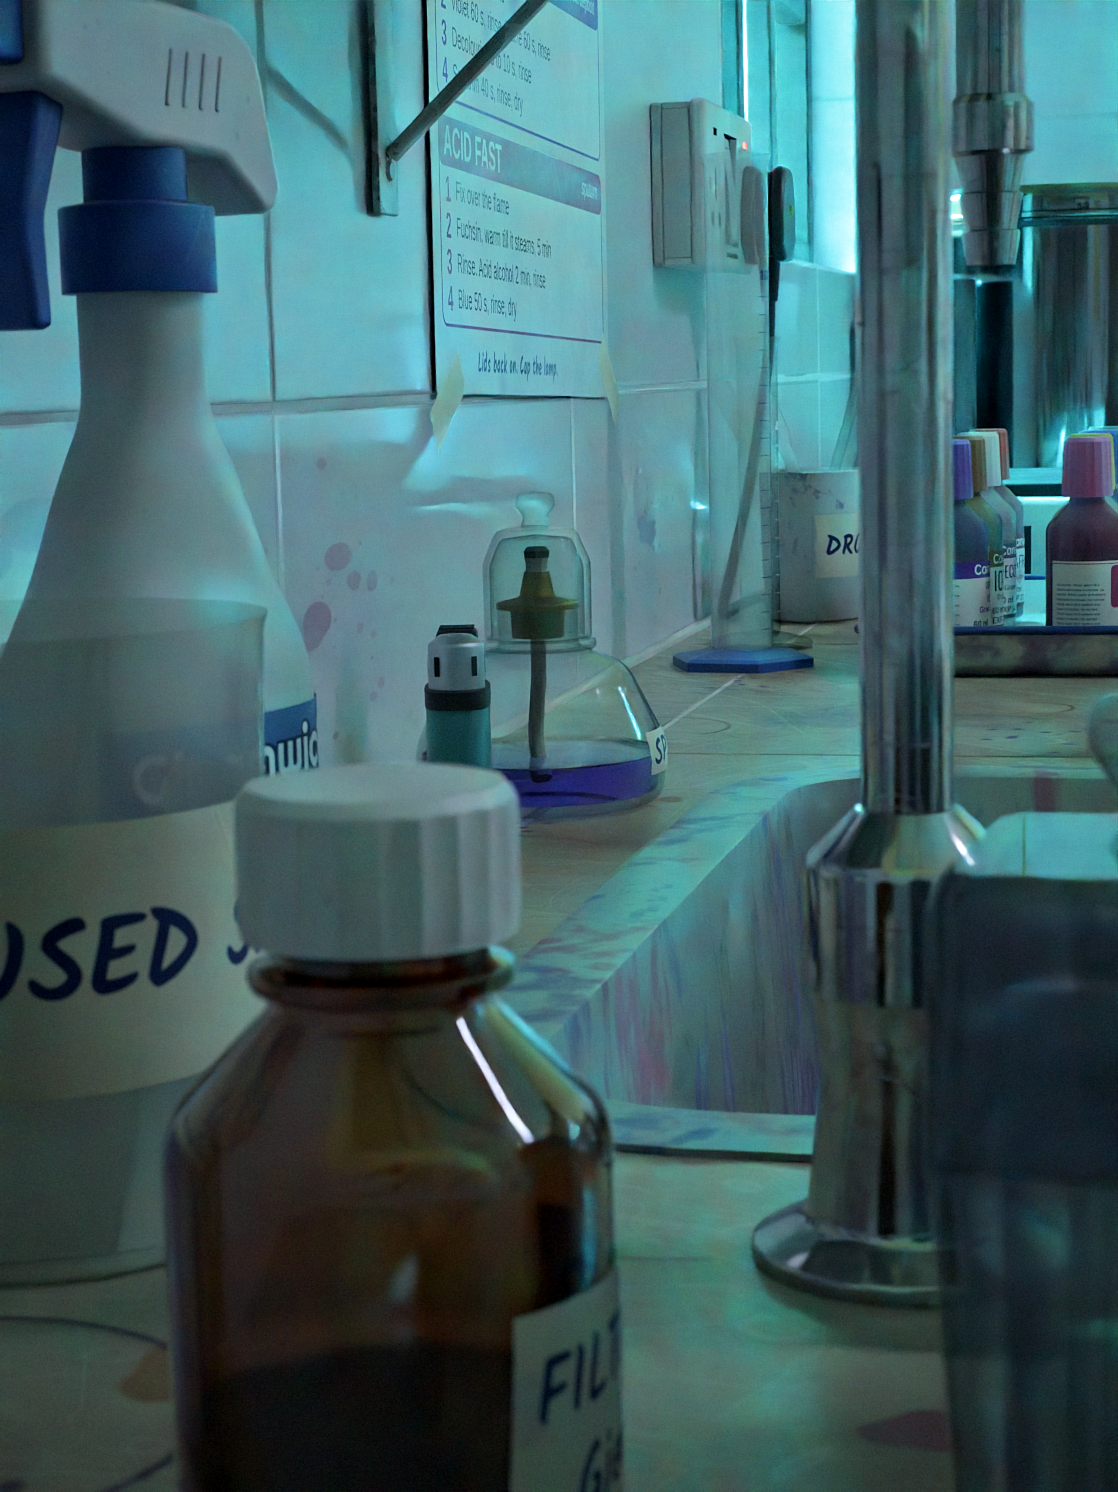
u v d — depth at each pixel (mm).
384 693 946
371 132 918
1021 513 1550
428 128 924
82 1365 397
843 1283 416
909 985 415
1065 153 2721
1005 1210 428
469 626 830
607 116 1291
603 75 1271
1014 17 571
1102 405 2189
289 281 845
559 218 1187
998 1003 422
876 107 407
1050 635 1225
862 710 424
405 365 968
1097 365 2184
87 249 555
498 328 1086
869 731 422
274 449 834
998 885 419
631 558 1354
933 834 417
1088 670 1230
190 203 558
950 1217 421
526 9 907
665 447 1437
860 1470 353
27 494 658
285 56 839
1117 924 412
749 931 823
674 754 1014
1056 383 2188
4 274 530
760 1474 352
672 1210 464
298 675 588
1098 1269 428
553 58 1173
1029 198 2172
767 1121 511
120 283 554
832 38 2469
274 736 576
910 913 413
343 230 897
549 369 1171
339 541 896
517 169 1114
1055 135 2721
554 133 1176
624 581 1338
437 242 999
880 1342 399
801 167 2467
